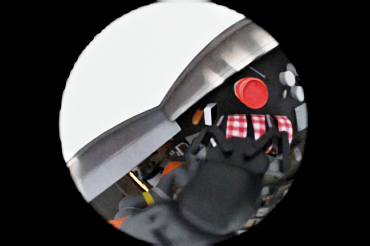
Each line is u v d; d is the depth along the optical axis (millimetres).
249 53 142
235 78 340
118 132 357
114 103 209
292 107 130
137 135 428
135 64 145
